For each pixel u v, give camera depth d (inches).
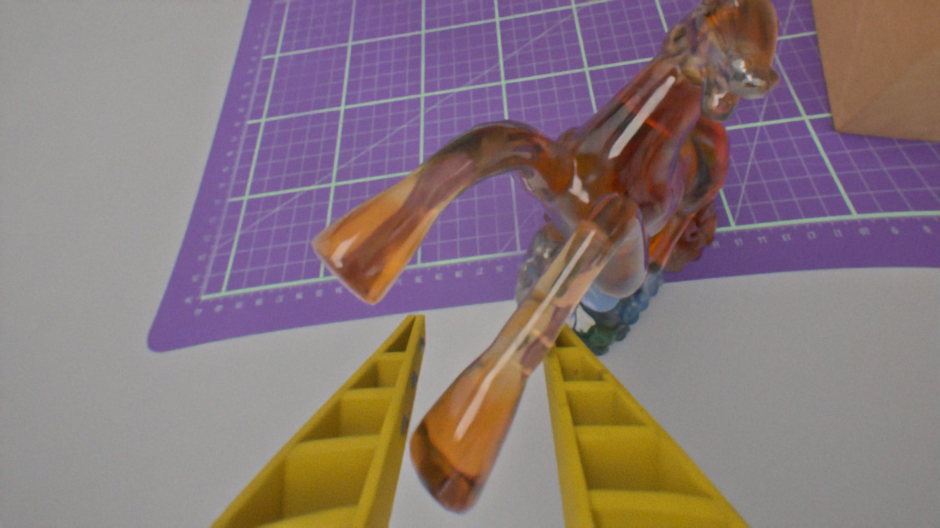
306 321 9.18
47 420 9.33
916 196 8.67
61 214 11.39
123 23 14.47
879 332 7.87
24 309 10.41
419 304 8.99
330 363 8.82
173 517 8.28
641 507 2.69
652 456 3.11
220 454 8.49
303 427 3.21
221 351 9.26
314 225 10.14
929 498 7.14
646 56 10.96
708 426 7.54
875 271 8.25
